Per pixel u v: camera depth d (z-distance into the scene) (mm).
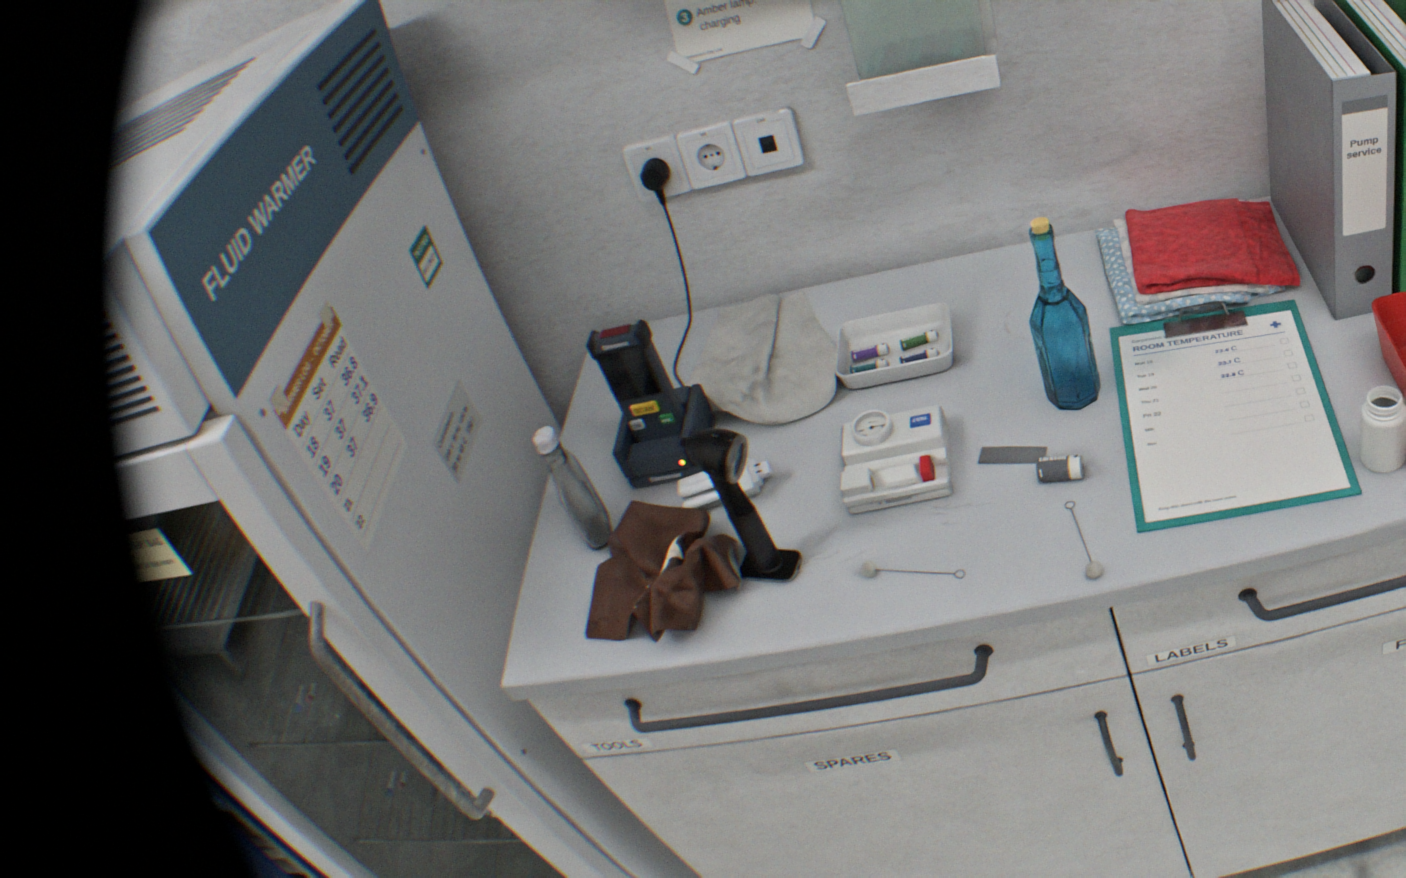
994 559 1033
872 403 1211
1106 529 1068
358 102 856
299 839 854
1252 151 1530
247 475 591
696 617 925
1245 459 1141
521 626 907
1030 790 1218
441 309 1028
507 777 920
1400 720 1359
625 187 1239
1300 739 1314
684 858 1130
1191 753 1197
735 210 1319
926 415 1133
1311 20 1295
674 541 963
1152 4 1356
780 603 972
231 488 585
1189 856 1439
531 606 930
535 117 1134
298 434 685
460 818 1323
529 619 916
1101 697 1139
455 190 1135
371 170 885
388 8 963
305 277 733
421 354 963
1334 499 1101
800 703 958
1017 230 1484
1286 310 1341
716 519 1055
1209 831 1405
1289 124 1351
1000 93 1359
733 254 1353
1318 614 1160
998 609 984
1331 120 1169
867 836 1193
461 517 988
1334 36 1257
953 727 1100
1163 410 1200
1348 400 1218
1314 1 1384
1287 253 1421
